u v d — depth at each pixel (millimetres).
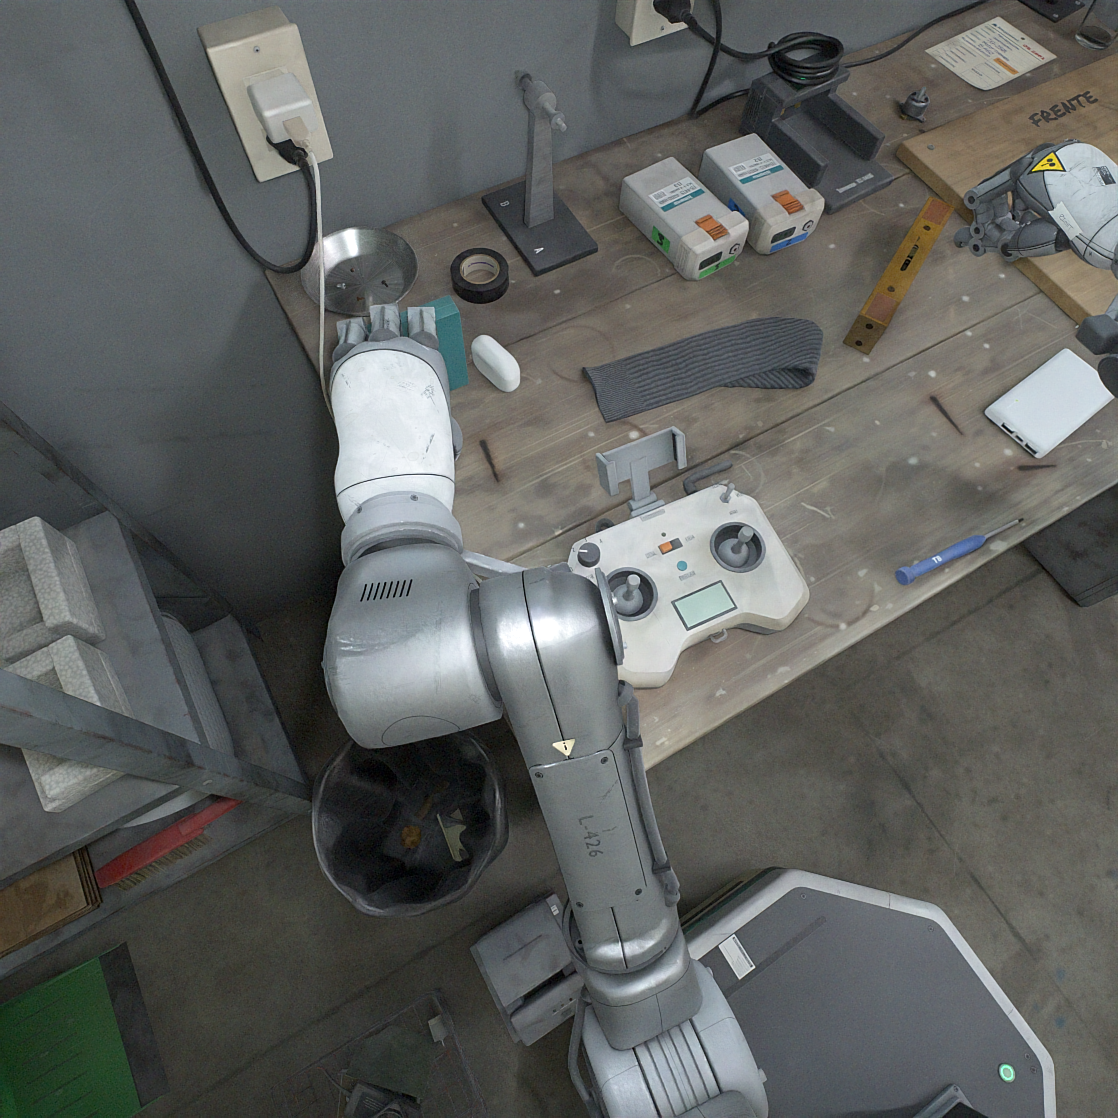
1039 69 954
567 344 744
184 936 1215
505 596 337
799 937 1009
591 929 418
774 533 612
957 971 999
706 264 761
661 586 587
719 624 577
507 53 723
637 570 592
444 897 942
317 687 1393
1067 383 724
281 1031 1164
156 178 651
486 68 725
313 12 606
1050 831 1323
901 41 970
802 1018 971
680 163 860
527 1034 964
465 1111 1126
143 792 800
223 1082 1134
